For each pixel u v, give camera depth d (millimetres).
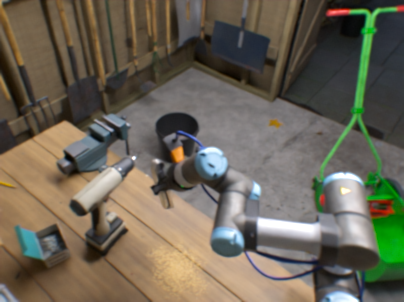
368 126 2899
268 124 2876
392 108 3096
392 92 3285
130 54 2854
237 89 3258
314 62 3695
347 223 595
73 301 906
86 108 2517
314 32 3298
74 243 1027
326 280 770
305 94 3235
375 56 3804
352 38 4123
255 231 613
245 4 2661
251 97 3165
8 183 1191
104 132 1228
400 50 3908
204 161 660
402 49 3926
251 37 2801
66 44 2165
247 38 2827
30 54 2174
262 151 2628
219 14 3078
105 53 2638
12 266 973
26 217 1091
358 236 574
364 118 2981
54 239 1012
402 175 2488
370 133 2829
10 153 1297
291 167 2511
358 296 753
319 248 589
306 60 3382
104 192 883
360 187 659
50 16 2170
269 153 2614
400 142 2761
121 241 1034
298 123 2897
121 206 1133
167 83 3299
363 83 2051
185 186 773
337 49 3912
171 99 3105
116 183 914
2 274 957
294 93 3243
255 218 627
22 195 1154
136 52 2723
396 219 2062
